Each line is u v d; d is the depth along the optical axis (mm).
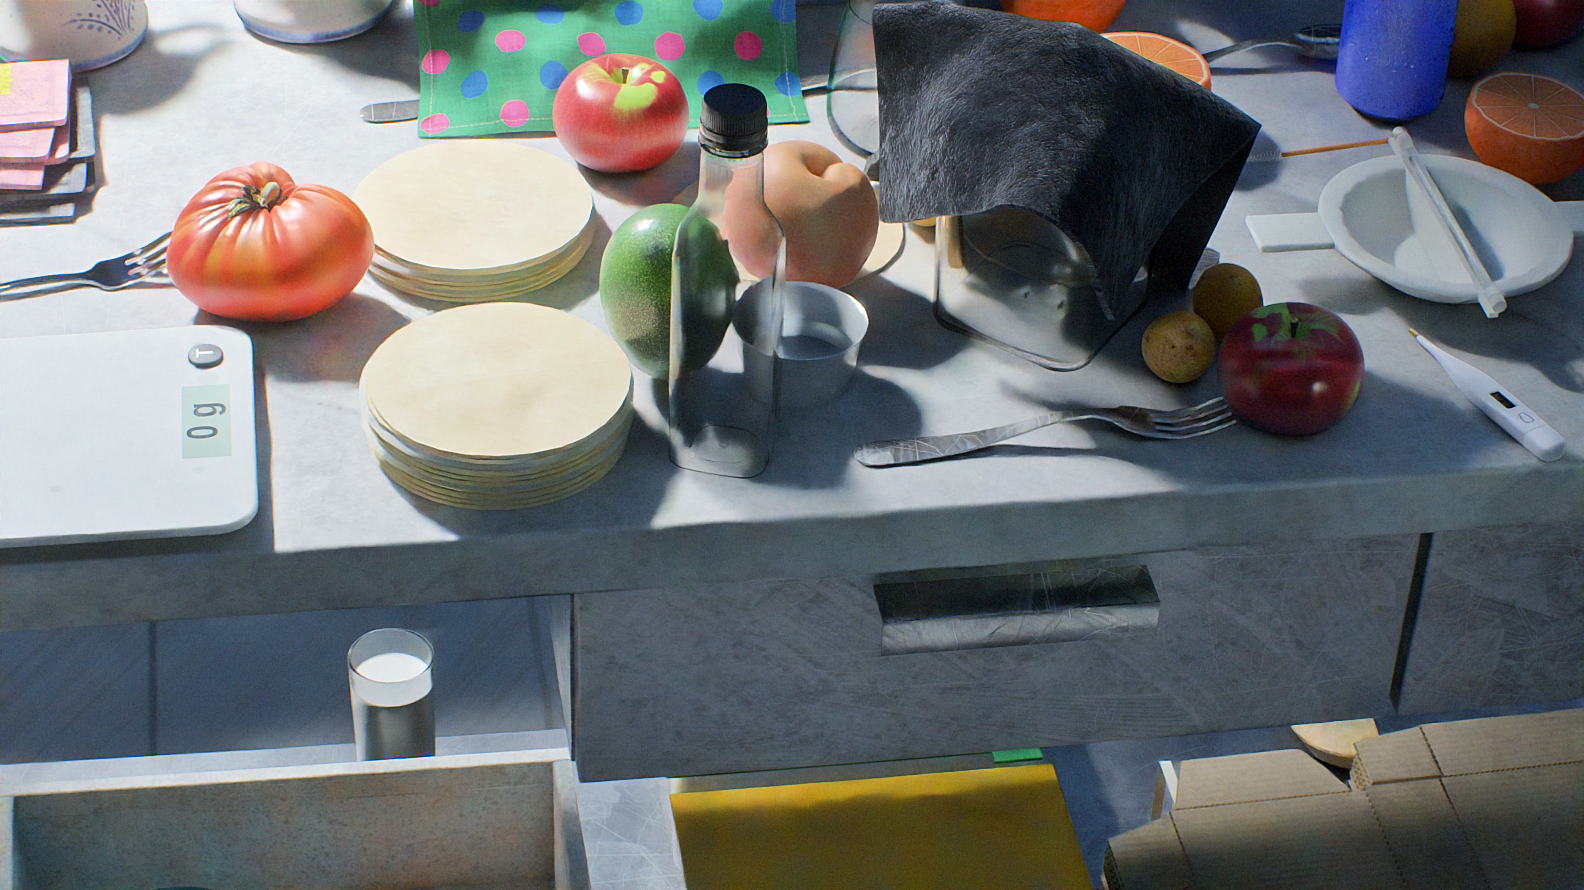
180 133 1835
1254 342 1616
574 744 1678
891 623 1596
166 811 2217
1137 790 2422
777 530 1572
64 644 2844
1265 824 2304
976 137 1606
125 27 1890
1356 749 2375
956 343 1693
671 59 1875
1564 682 1739
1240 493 1604
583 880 2148
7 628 1535
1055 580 1626
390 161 1775
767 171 1676
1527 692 1739
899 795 2242
